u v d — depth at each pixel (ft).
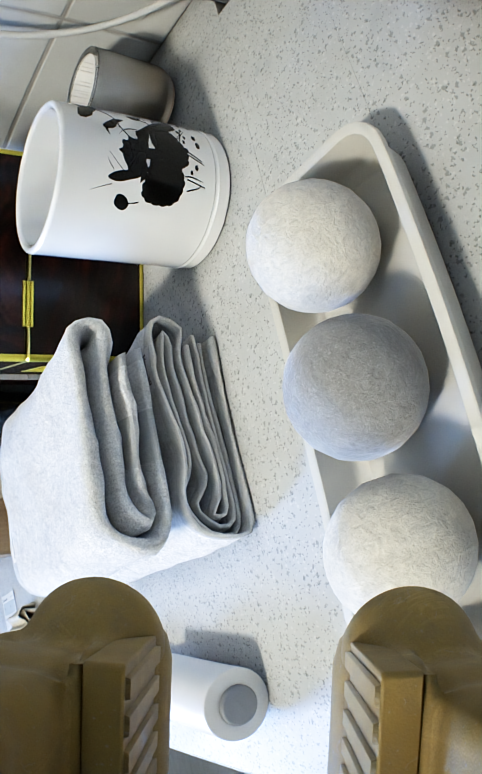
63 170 1.202
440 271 0.888
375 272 0.991
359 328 0.854
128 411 1.281
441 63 0.918
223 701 1.224
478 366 0.854
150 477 1.280
